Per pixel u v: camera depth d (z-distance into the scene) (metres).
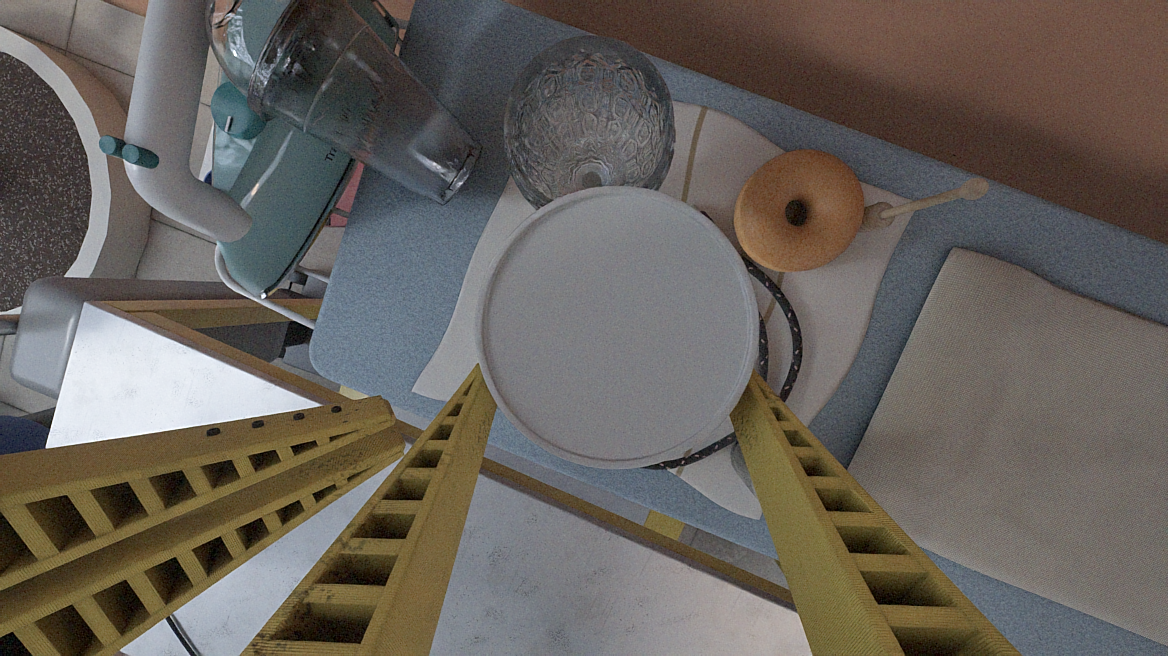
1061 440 0.344
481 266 0.370
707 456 0.366
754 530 0.376
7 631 0.081
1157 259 0.331
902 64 0.364
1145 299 0.335
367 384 0.389
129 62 1.272
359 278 0.379
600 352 0.105
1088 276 0.336
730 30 0.401
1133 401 0.337
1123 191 0.413
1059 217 0.333
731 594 0.460
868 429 0.352
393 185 0.369
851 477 0.085
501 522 0.471
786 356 0.359
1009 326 0.324
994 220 0.337
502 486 0.466
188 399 0.484
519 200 0.361
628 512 0.964
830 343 0.355
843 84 0.415
